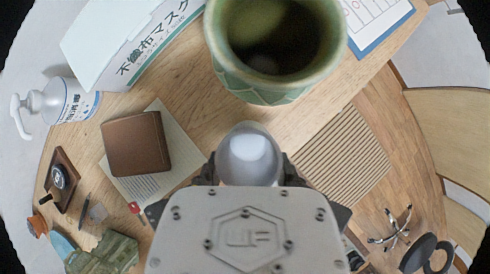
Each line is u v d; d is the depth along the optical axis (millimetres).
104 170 298
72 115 219
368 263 1444
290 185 144
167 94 274
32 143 256
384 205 1321
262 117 280
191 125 283
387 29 243
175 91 274
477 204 688
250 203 106
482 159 535
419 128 1198
